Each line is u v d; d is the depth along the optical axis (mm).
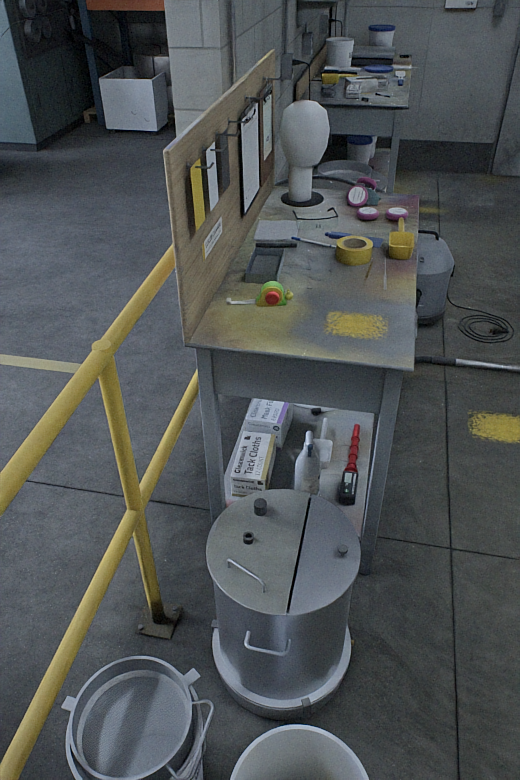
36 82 5663
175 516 2325
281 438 2271
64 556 2189
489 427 2690
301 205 2353
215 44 2128
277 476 2205
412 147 5205
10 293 3708
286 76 3211
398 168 5335
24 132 5766
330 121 3692
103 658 1888
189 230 1515
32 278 3855
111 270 3923
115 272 3900
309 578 1486
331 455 2285
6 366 3112
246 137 1909
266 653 1458
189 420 2760
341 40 4267
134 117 6161
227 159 1698
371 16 4695
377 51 4382
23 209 4753
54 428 1130
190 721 1360
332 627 1545
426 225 4391
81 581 2107
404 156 5264
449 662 1860
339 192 2469
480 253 4026
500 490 2401
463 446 2599
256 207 2240
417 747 1674
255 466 2107
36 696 1249
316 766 1462
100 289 3729
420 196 4828
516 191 4878
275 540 1577
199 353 1665
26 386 2978
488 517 2296
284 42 3142
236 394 1736
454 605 2011
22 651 1911
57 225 4500
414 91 4945
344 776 1398
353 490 2084
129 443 1498
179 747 1294
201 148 1530
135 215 4623
